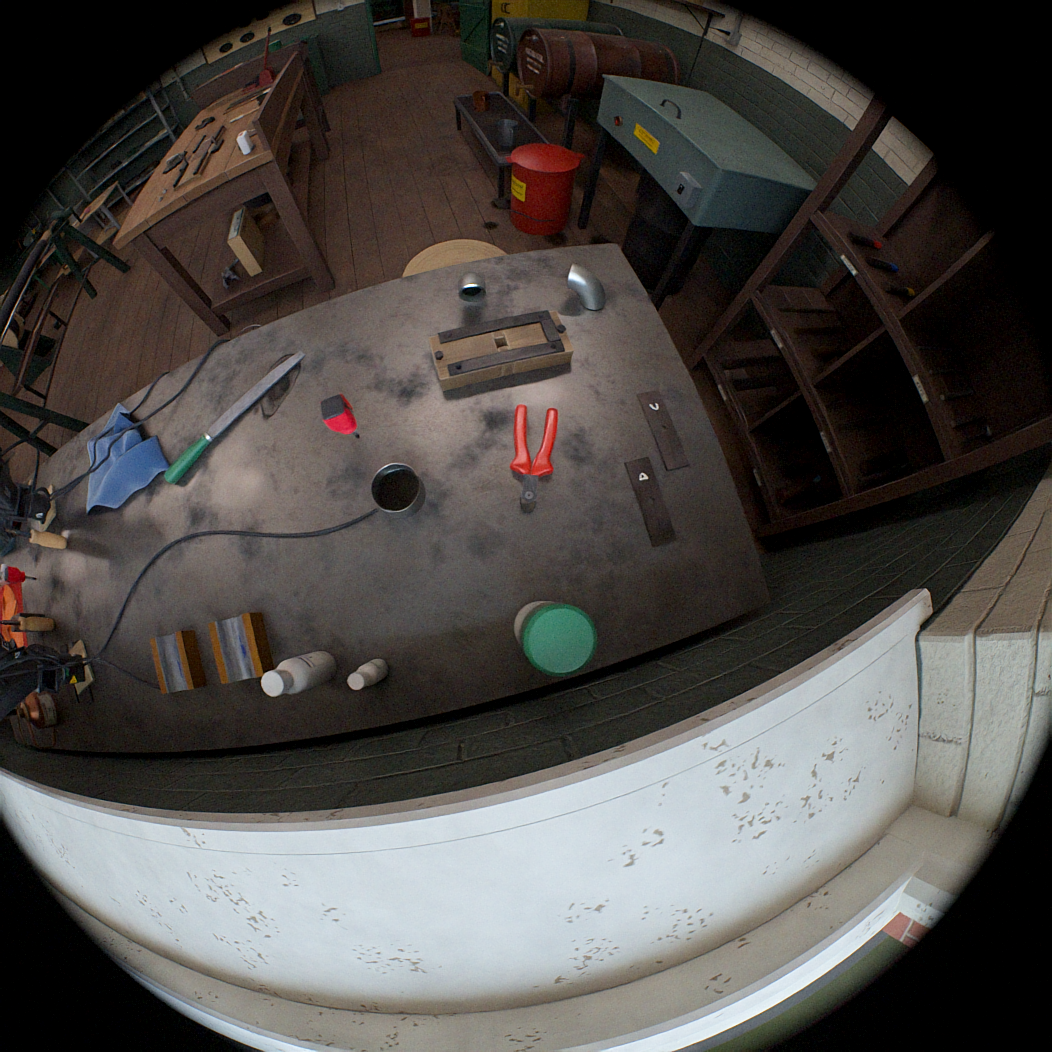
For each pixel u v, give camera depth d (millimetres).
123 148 1347
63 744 451
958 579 266
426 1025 156
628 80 808
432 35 2609
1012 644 120
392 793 315
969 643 171
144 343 1594
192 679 471
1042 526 177
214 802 311
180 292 1203
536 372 584
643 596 535
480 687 513
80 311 1676
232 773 416
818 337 1026
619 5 726
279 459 556
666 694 391
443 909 202
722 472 566
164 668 472
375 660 493
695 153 750
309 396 573
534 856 211
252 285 1411
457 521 546
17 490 412
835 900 165
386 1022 155
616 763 224
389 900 201
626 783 219
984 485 590
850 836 206
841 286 984
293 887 199
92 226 1907
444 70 2183
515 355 544
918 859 135
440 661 517
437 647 520
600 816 216
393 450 560
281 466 554
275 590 526
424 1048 124
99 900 158
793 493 1292
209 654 508
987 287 332
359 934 194
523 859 210
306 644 516
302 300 1615
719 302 1659
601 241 1699
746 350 1448
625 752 232
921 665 225
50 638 490
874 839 203
